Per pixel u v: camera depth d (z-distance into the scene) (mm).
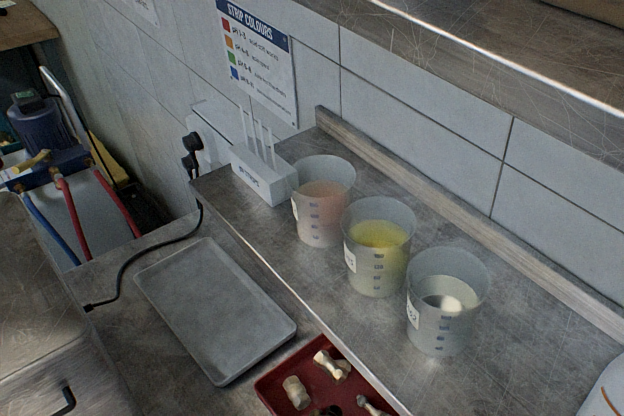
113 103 1722
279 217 562
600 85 148
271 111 803
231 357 892
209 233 1119
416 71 521
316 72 664
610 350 452
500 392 419
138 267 1041
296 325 952
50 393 605
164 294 987
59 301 621
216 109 995
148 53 1167
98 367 636
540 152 446
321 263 515
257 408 831
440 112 521
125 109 1599
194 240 1102
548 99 153
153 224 1731
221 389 853
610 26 181
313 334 939
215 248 1073
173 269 1034
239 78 838
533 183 469
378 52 553
